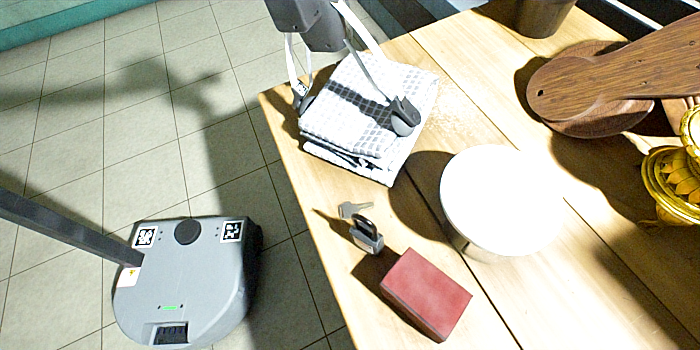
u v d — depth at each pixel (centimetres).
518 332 34.9
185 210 119.9
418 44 62.5
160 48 177.6
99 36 190.0
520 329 35.1
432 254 40.3
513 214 33.9
